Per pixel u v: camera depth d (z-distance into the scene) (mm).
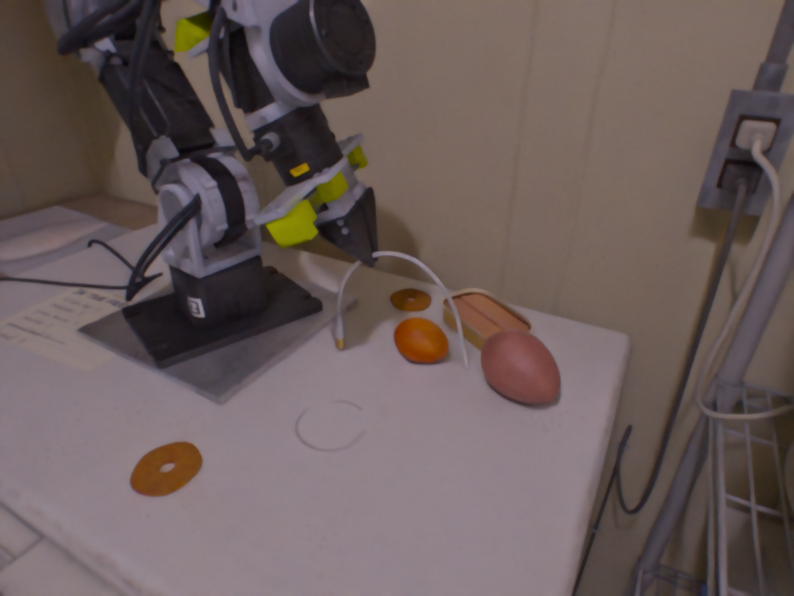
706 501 710
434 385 468
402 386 466
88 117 979
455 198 687
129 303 587
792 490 422
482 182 658
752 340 551
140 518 338
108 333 516
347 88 323
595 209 606
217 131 480
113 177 1025
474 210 681
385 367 490
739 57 480
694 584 749
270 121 367
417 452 395
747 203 494
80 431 407
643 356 660
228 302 514
